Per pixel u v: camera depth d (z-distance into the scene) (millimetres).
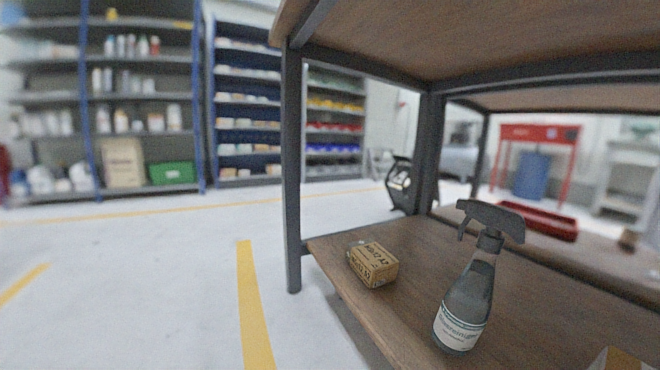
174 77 1711
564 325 249
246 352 416
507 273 433
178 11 1454
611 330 202
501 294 363
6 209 818
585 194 1607
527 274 418
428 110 762
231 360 389
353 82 2745
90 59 1062
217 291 615
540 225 667
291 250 597
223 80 1902
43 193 1028
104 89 1219
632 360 98
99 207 1191
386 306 358
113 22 1021
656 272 289
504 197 2045
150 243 844
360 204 1672
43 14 865
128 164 1374
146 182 1567
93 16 1143
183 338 420
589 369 138
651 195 716
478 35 357
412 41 436
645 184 1062
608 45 230
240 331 475
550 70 373
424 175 845
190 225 1094
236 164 2245
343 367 399
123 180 1379
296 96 494
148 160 1767
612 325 210
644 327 173
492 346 248
